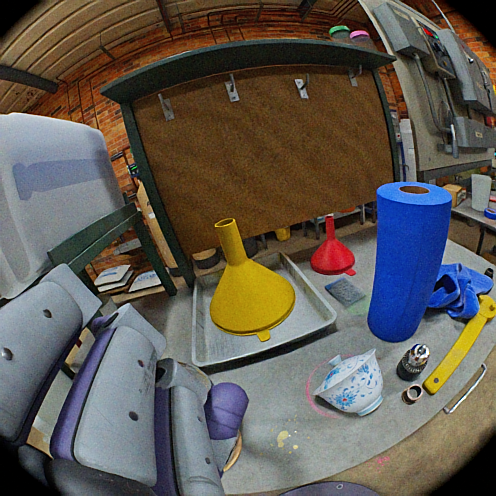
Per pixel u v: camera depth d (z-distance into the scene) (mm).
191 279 548
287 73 367
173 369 52
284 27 1515
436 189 155
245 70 356
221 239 355
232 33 1530
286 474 104
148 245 474
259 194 488
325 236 2270
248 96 387
